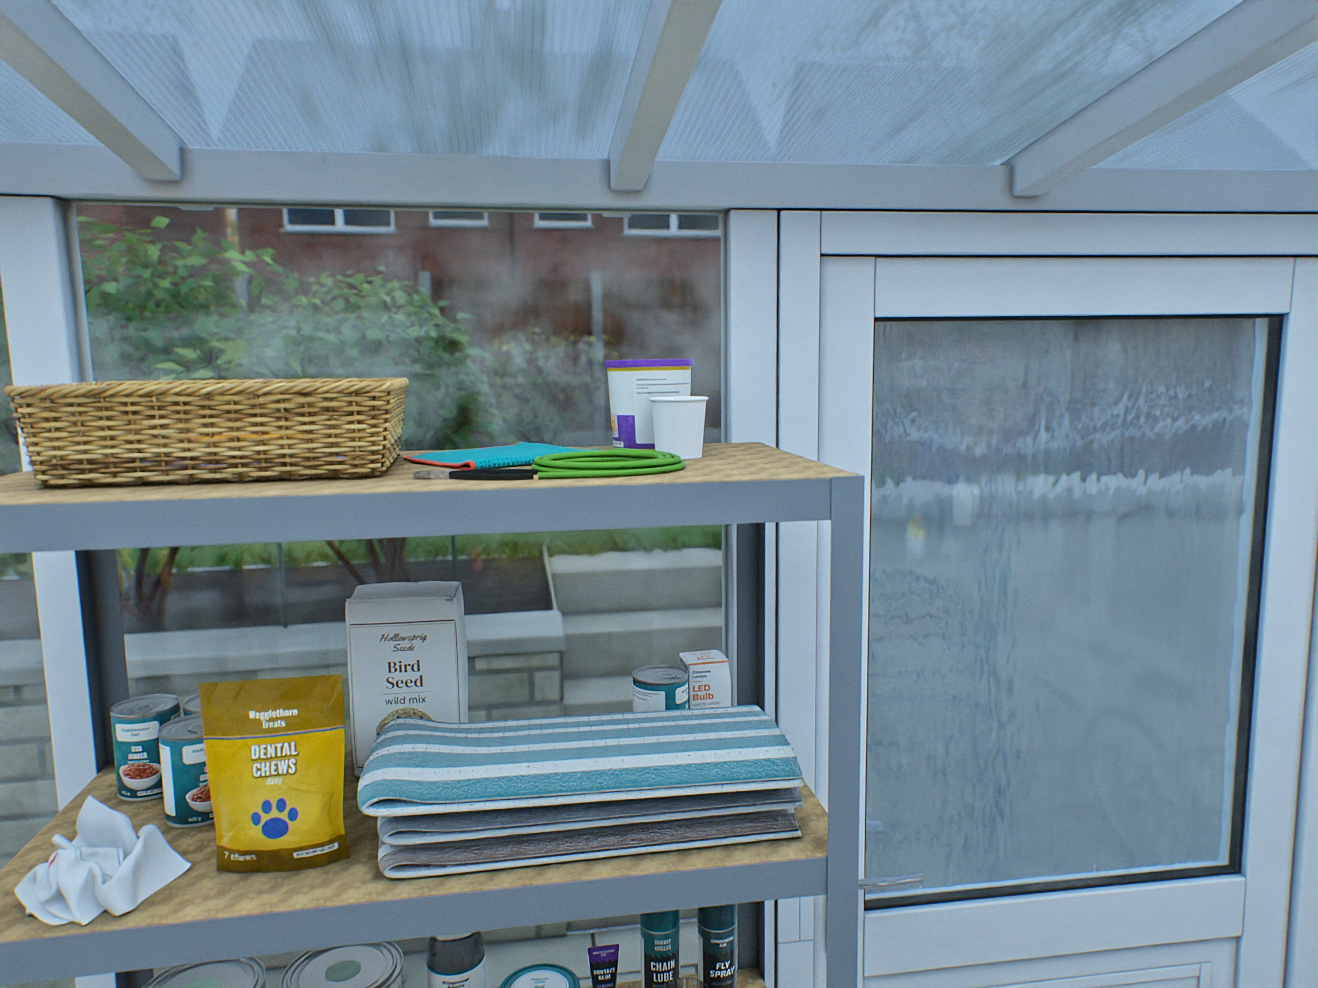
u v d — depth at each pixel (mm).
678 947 1352
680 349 10041
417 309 3353
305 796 1003
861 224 1407
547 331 9792
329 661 2855
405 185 1298
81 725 1333
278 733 1001
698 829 1055
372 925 961
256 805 989
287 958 2977
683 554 4433
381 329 3440
